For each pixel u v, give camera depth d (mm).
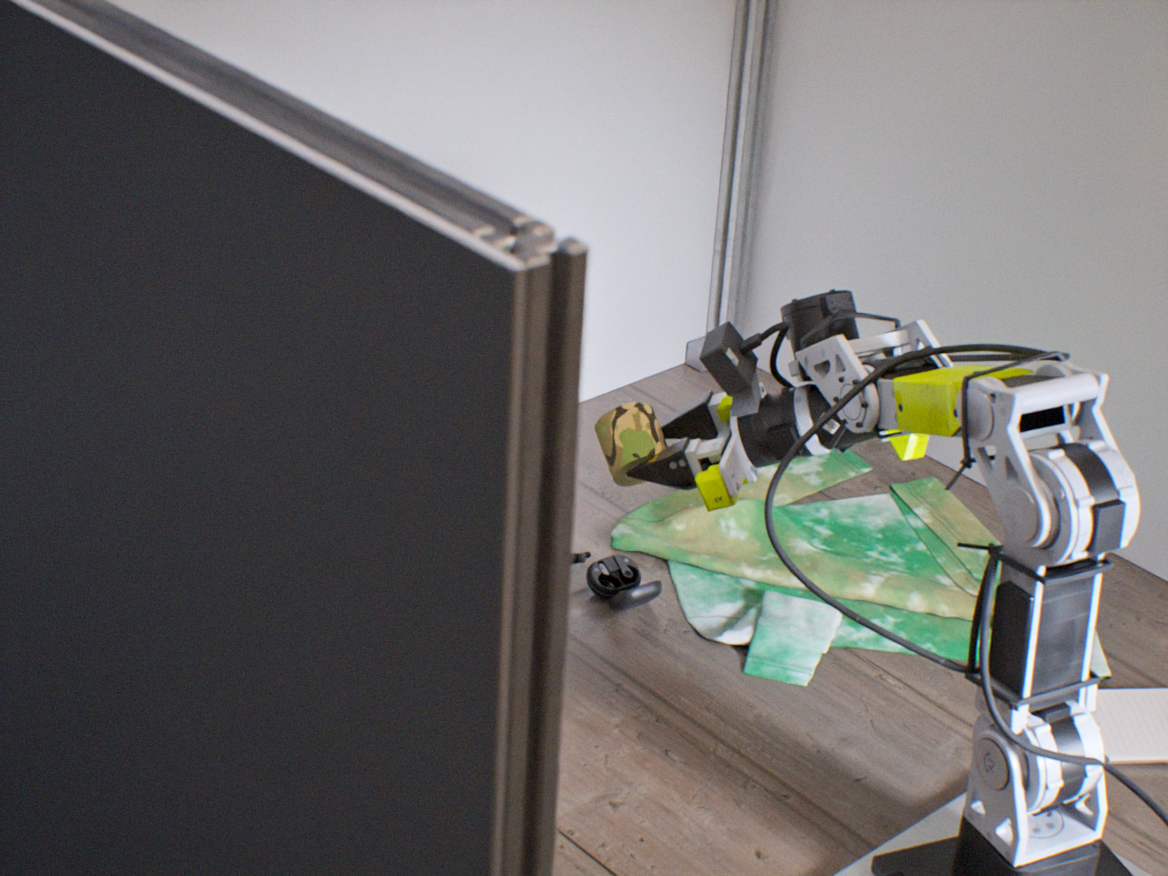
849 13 1969
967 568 1876
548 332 720
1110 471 1310
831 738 1648
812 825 1551
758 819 1554
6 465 1084
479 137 1876
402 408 766
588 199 2010
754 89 2067
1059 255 1864
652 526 1914
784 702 1687
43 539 1076
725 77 2075
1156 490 1860
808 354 1523
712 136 2099
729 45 2059
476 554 757
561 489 750
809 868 1508
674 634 1766
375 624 831
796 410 1555
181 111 826
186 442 913
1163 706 1692
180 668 992
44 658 1127
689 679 1709
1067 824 1435
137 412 942
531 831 834
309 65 1709
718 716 1666
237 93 836
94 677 1079
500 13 1831
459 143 1862
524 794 825
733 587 1832
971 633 1391
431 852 854
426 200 733
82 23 887
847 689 1708
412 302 739
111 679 1062
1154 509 1869
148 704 1035
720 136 2107
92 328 952
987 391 1330
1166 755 1634
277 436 847
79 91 889
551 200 1975
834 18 1986
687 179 2100
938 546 1910
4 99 950
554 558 765
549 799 827
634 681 1702
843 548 1899
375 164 774
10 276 1005
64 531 1051
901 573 1855
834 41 1995
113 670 1057
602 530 1910
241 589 915
